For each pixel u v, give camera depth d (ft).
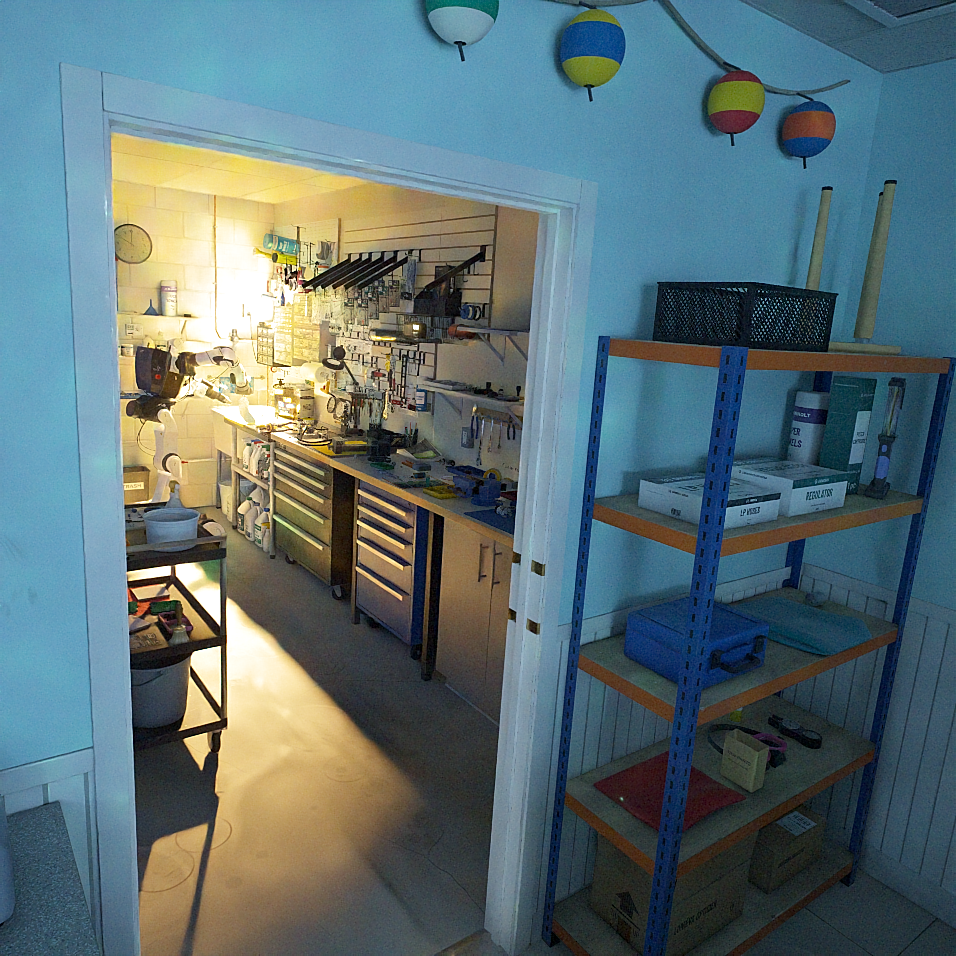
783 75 6.681
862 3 6.011
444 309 13.560
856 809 8.097
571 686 6.546
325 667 12.268
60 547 3.963
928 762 7.741
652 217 6.073
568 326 5.735
